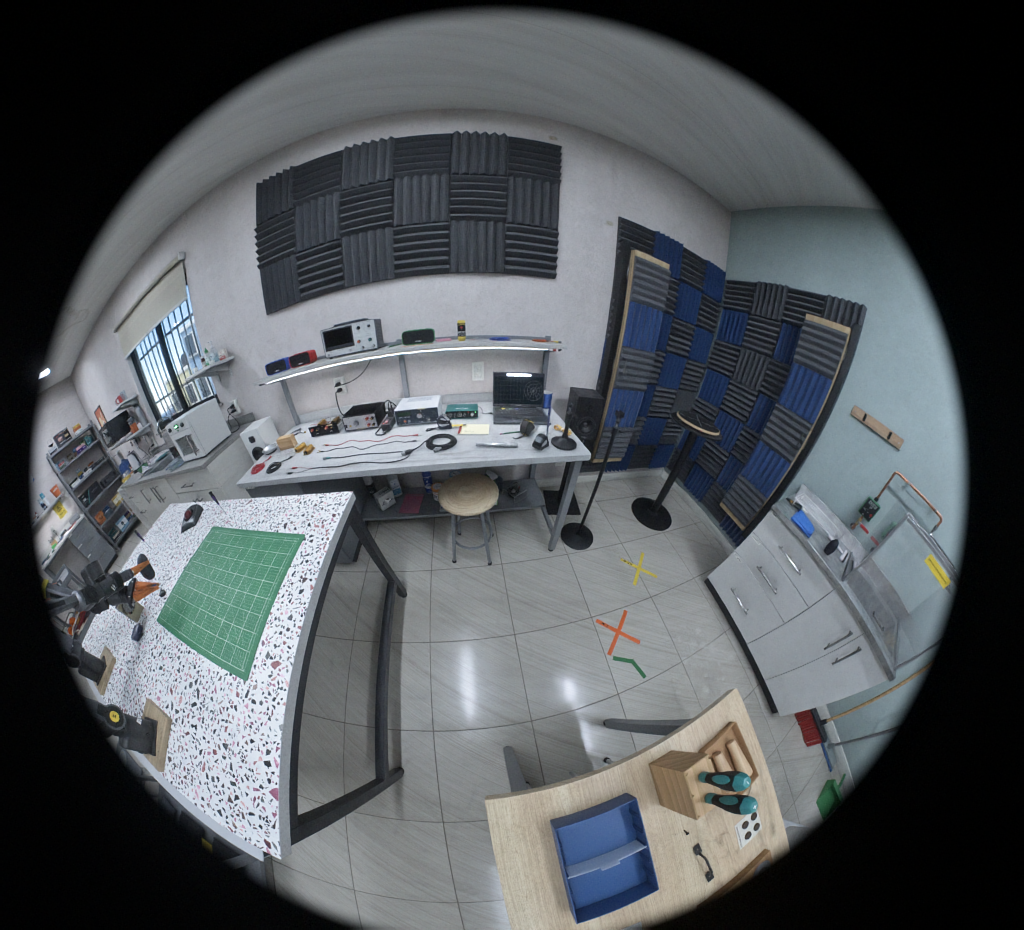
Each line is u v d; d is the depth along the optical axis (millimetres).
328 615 1013
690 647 866
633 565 1362
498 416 1193
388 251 769
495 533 1595
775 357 761
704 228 689
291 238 548
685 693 672
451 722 685
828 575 337
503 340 1033
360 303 939
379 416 1133
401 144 361
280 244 545
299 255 625
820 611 335
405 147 384
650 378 1466
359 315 980
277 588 403
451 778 471
